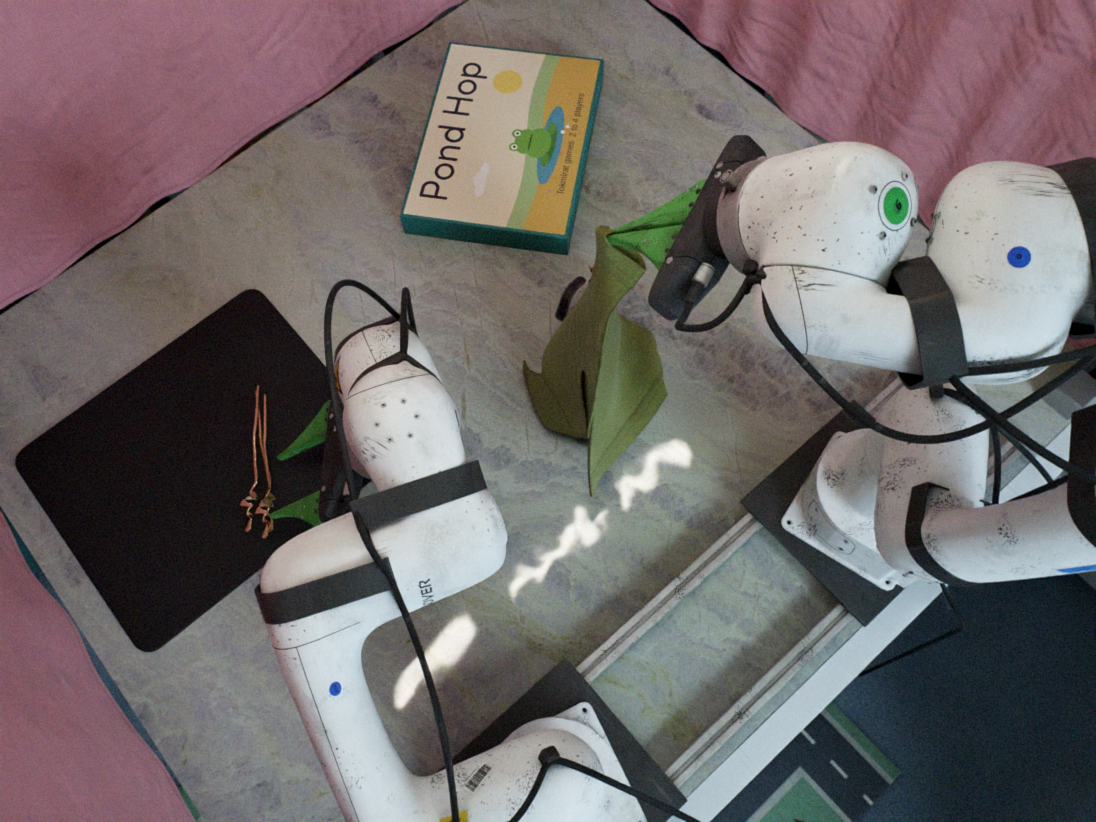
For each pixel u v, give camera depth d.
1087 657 1.651
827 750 1.601
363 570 0.617
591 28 1.307
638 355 1.102
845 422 1.042
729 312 0.590
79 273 1.189
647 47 1.290
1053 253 0.503
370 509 0.625
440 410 0.642
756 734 0.950
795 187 0.539
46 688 0.856
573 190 1.159
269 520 1.050
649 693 0.966
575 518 1.040
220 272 1.181
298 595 0.614
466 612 1.006
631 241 0.720
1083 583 1.700
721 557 0.996
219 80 1.153
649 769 0.914
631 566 1.017
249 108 1.219
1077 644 1.660
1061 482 0.693
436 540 0.625
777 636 0.983
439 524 0.626
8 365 1.143
